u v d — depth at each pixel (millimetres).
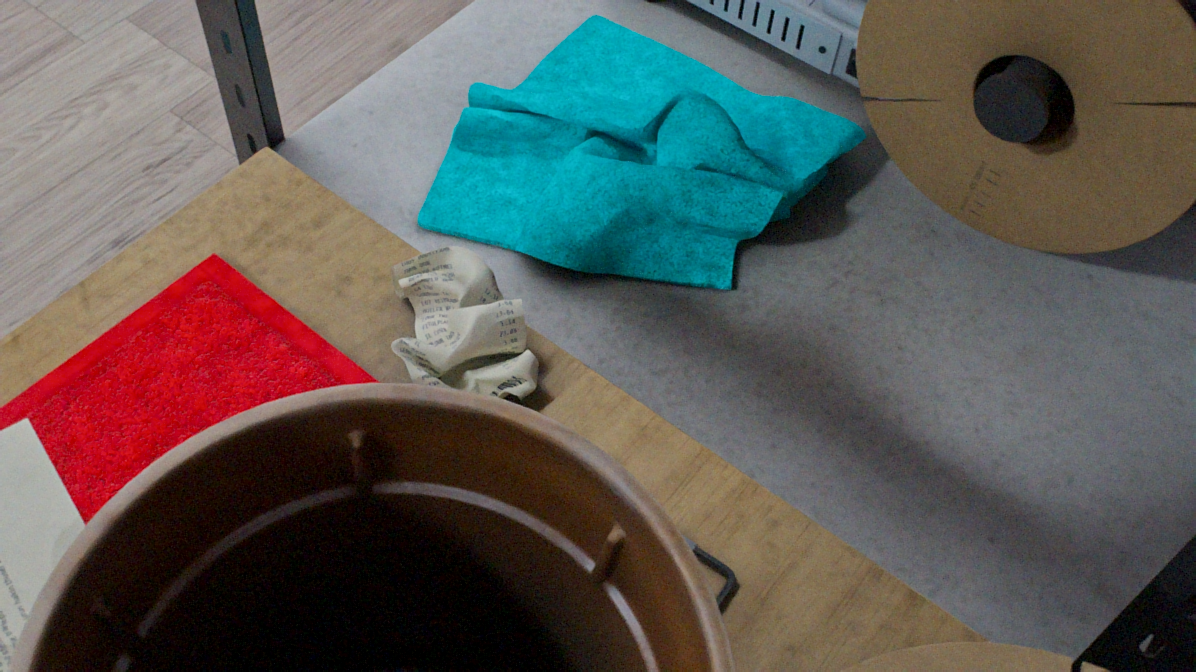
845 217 788
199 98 1673
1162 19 575
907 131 716
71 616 284
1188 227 795
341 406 314
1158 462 690
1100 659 532
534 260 757
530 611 377
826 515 661
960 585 640
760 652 454
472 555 367
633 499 306
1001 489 675
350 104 830
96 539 287
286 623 379
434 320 522
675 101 762
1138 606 493
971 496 672
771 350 724
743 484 495
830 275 760
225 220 566
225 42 699
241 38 680
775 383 710
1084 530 662
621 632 334
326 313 537
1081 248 690
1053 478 681
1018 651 388
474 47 869
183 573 324
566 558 341
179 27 1755
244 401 503
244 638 367
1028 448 691
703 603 292
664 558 303
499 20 887
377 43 1752
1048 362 727
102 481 479
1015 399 711
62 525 467
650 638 324
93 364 511
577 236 732
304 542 351
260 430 309
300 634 390
